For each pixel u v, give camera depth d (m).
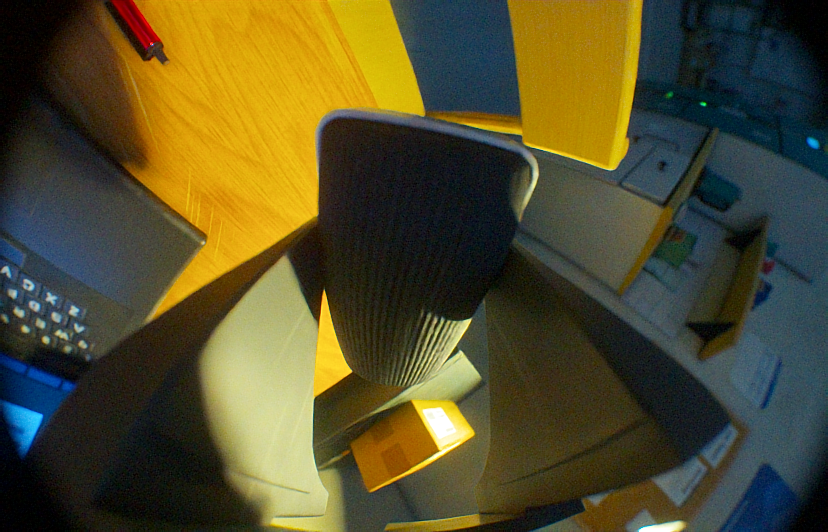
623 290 0.785
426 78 0.718
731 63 1.547
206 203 0.118
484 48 0.722
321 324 0.244
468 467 0.667
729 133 0.504
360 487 0.539
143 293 0.105
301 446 0.051
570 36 0.120
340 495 0.456
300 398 0.053
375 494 0.561
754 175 0.481
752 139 0.422
